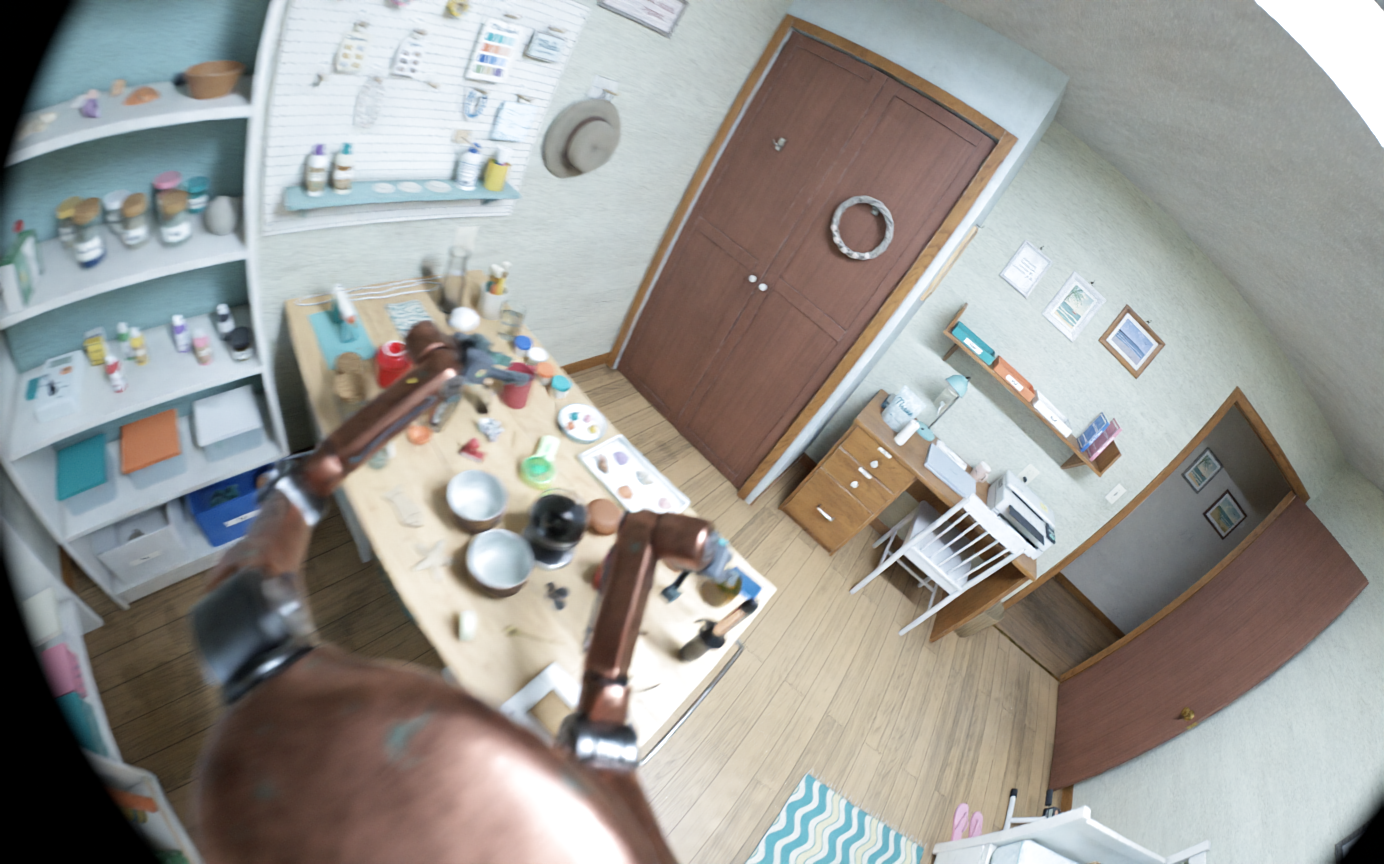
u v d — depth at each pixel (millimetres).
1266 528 1434
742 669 1607
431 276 1298
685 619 918
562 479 1041
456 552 756
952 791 1412
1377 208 282
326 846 86
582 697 508
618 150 1628
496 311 1303
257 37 411
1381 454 630
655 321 2443
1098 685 1900
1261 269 1038
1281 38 290
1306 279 754
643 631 847
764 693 1556
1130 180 1607
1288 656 774
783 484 2644
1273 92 416
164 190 378
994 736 1754
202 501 744
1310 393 1196
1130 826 931
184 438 625
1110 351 1839
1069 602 3149
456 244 1322
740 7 1486
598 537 973
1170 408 1717
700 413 2430
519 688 626
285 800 90
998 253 2050
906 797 1338
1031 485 2189
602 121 1374
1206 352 1563
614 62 1304
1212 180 952
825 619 2002
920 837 1177
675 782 1121
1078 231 1816
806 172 1853
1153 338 1707
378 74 733
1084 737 1636
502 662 646
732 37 1592
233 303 707
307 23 494
